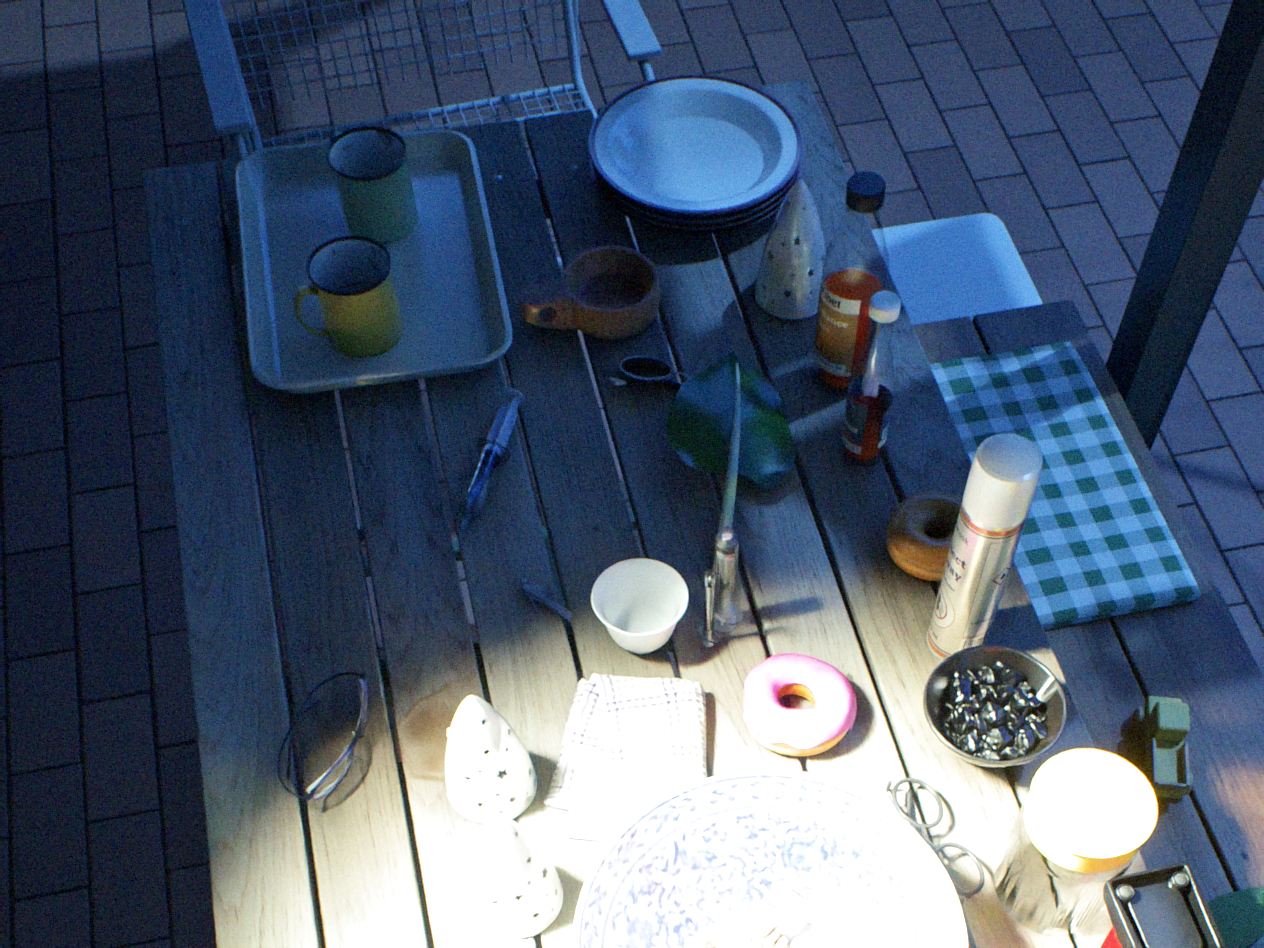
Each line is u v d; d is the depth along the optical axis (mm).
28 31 2840
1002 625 1285
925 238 2078
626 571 1240
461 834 1179
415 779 1202
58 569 2231
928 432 1390
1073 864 1037
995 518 1091
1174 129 2758
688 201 1464
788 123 1521
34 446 2346
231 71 1768
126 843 2013
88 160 2668
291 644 1263
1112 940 1003
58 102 2743
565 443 1376
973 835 1186
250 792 1194
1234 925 1471
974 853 1178
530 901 1098
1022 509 1088
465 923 1142
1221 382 2454
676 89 1546
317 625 1273
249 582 1294
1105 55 2860
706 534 1328
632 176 1509
